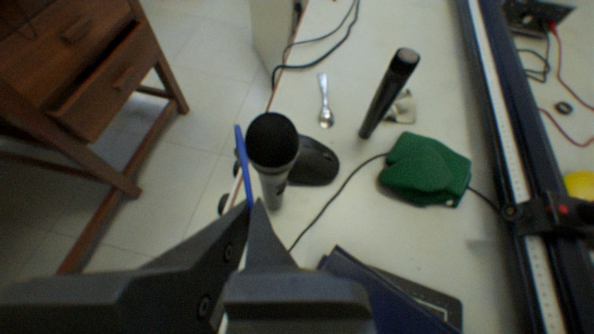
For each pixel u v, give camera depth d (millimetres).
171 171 1293
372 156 392
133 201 1199
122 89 871
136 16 945
